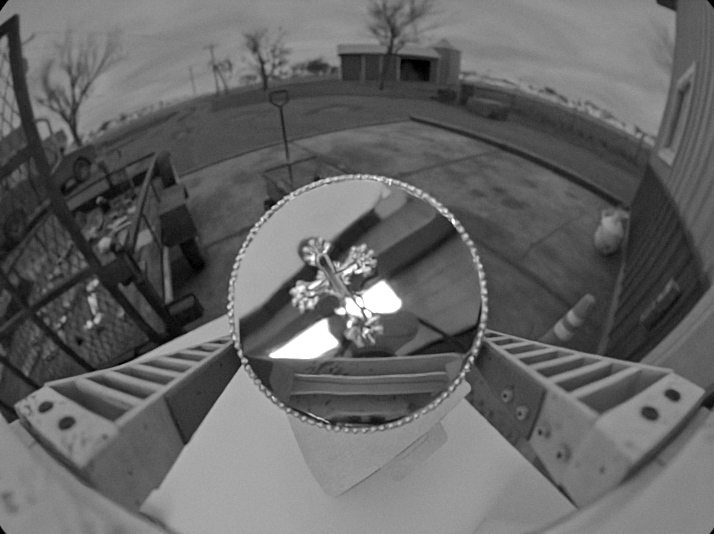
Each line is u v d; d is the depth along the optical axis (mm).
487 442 310
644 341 563
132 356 712
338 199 82
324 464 208
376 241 77
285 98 11307
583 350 1138
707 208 349
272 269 78
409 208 79
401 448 211
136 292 964
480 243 1904
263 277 77
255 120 6687
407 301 73
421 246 76
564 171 3227
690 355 279
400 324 71
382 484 279
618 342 824
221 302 1507
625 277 1274
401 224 78
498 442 306
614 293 1419
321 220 80
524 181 2932
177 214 1301
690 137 550
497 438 311
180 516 207
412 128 4851
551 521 186
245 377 404
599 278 1568
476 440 315
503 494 243
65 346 494
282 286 76
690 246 432
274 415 357
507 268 1687
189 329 1344
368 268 74
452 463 293
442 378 68
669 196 816
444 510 241
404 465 201
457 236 77
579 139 6658
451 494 258
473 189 2637
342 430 66
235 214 2321
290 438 330
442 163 3229
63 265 1102
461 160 3370
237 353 72
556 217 2258
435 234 77
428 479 280
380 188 82
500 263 1728
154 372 51
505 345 68
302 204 82
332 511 250
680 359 312
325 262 74
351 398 68
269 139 4495
